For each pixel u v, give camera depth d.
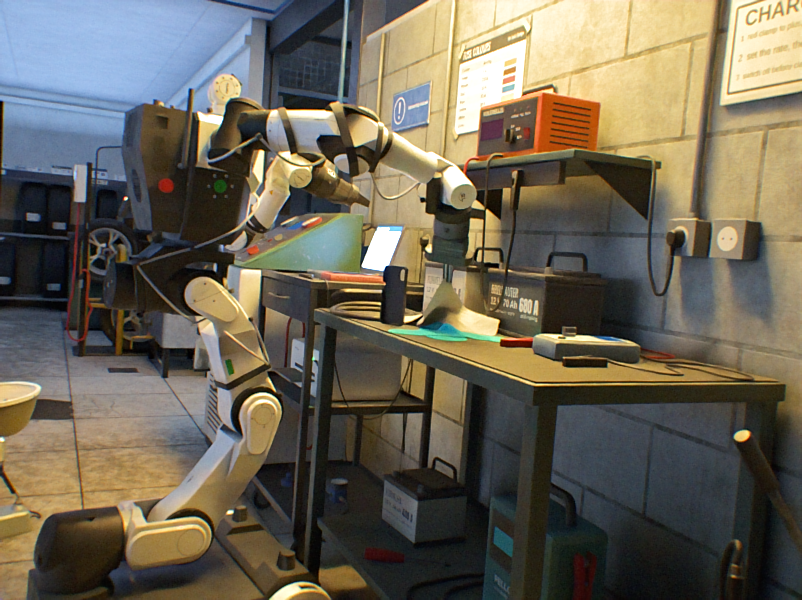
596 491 1.979
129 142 1.826
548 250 2.209
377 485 2.883
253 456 1.957
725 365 1.623
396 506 2.181
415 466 2.938
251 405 1.939
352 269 3.128
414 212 3.038
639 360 1.612
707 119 1.681
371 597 2.268
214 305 1.865
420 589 1.845
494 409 2.439
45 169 8.875
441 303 1.951
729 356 1.614
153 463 3.387
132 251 7.232
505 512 1.692
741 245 1.544
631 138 1.913
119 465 3.326
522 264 2.328
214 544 2.150
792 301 1.486
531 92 2.078
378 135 1.619
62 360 5.694
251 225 2.136
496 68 2.506
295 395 2.605
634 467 1.857
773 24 1.540
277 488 2.763
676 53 1.789
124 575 1.925
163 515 1.911
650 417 1.814
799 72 1.481
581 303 1.789
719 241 1.593
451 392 2.701
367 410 2.448
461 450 2.501
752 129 1.587
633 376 1.377
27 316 8.047
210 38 5.745
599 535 1.577
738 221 1.553
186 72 7.060
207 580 1.929
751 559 1.492
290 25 4.703
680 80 1.774
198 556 1.907
